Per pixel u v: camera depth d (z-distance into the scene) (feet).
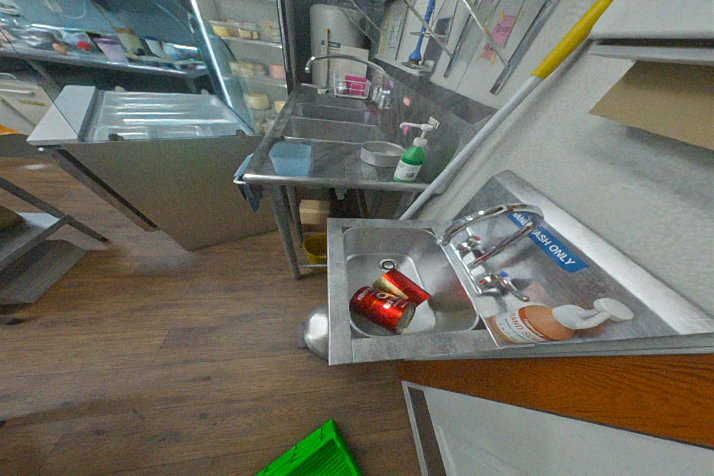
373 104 4.479
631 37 0.572
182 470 2.219
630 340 0.811
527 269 1.132
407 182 2.009
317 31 4.822
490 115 1.424
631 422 0.773
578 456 0.984
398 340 1.014
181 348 3.023
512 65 1.318
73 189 5.197
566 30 1.037
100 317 3.186
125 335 3.054
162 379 2.744
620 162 0.843
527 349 1.217
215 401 2.651
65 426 2.342
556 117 1.078
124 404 2.529
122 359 2.845
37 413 2.387
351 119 4.138
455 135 1.663
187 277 3.848
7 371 2.614
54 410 2.421
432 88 2.188
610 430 0.876
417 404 2.634
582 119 0.969
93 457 2.208
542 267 1.055
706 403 0.623
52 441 2.252
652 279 0.739
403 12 3.205
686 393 0.657
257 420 2.571
